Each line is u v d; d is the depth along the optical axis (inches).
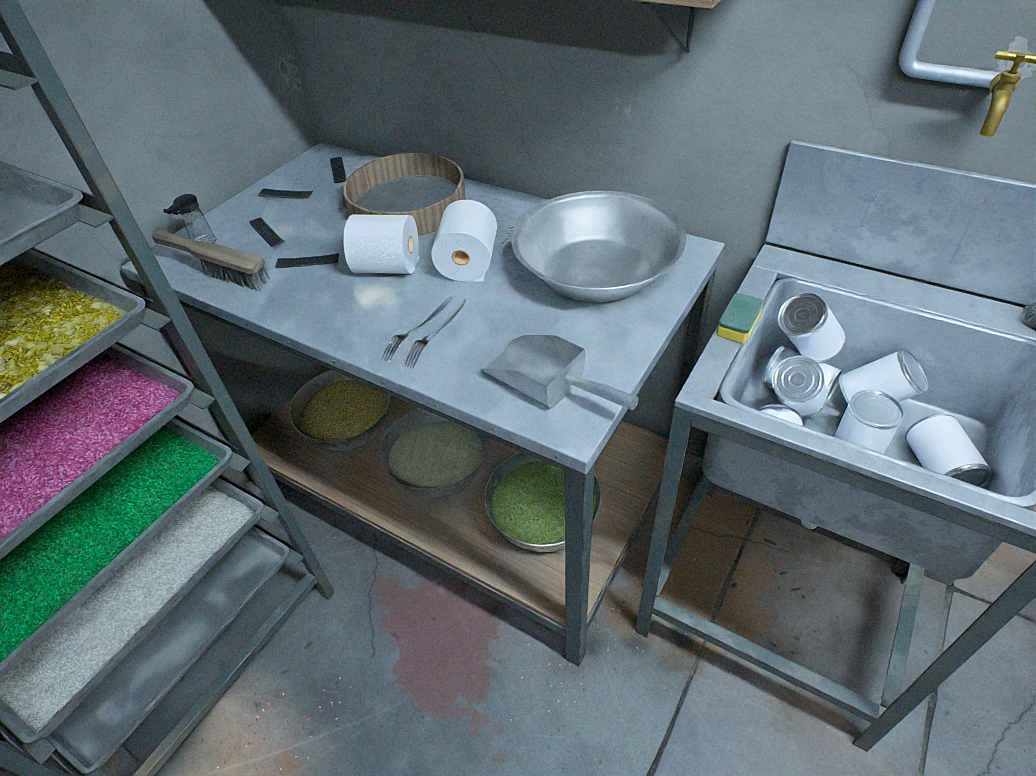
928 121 39.84
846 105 41.58
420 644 62.74
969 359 43.48
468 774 54.82
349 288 50.22
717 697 57.85
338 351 45.27
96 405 44.75
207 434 51.47
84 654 47.57
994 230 41.24
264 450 71.72
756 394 49.04
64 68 47.06
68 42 46.74
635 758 54.90
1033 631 60.16
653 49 45.53
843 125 42.41
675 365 63.68
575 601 51.59
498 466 63.45
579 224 52.41
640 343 44.00
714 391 39.52
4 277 44.11
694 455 70.75
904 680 57.88
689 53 44.47
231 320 49.79
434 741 56.74
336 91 63.65
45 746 43.45
